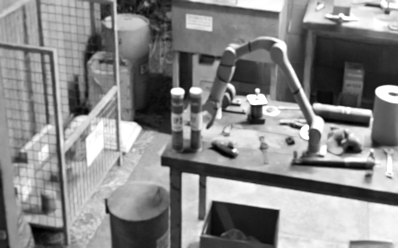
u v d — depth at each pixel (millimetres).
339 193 2610
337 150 2832
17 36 4019
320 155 2740
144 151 4616
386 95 2882
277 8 4384
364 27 4235
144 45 5059
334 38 5016
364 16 4450
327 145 2837
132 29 4932
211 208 3315
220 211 3313
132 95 4918
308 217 4009
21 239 3137
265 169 2656
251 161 2706
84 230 3762
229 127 2968
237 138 2879
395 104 2828
